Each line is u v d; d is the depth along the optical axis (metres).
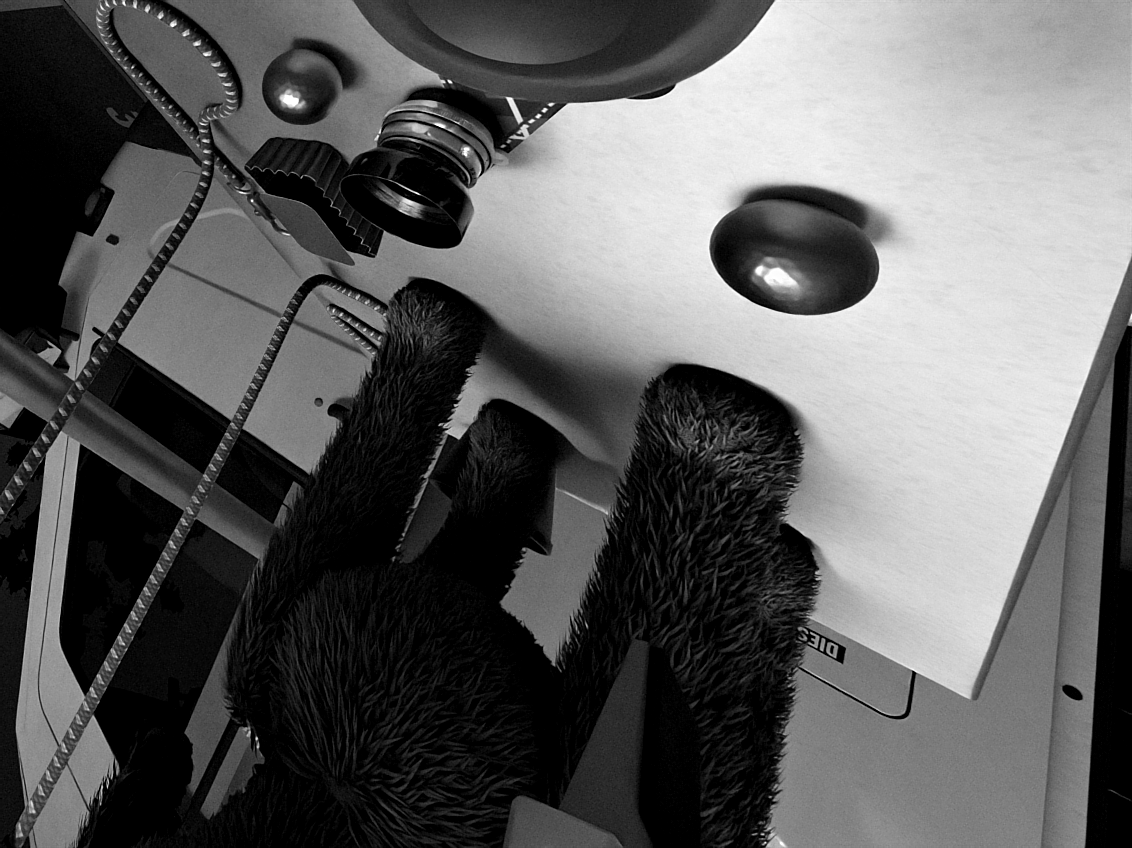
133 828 0.334
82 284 2.324
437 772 0.294
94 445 0.578
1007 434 0.264
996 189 0.191
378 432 0.450
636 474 0.361
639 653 0.117
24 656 1.605
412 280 0.506
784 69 0.201
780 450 0.329
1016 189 0.188
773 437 0.328
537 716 0.318
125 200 2.512
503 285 0.425
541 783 0.297
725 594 0.310
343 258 0.473
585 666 0.320
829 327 0.277
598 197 0.301
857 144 0.206
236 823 0.308
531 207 0.338
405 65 0.310
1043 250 0.197
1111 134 0.164
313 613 0.372
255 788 0.329
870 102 0.193
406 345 0.476
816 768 0.798
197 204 0.485
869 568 0.428
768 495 0.329
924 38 0.172
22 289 14.465
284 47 0.360
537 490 0.578
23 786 1.426
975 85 0.174
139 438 0.610
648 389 0.380
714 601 0.307
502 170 0.329
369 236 0.436
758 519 0.326
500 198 0.349
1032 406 0.245
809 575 0.440
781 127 0.217
